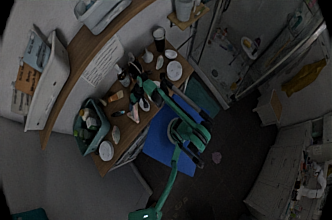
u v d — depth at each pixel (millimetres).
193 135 311
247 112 1456
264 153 1316
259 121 1417
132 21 513
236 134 1412
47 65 153
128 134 662
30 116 147
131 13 291
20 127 149
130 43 619
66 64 239
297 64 501
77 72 262
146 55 706
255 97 1491
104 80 637
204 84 1560
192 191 1316
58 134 466
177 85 702
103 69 571
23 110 121
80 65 264
